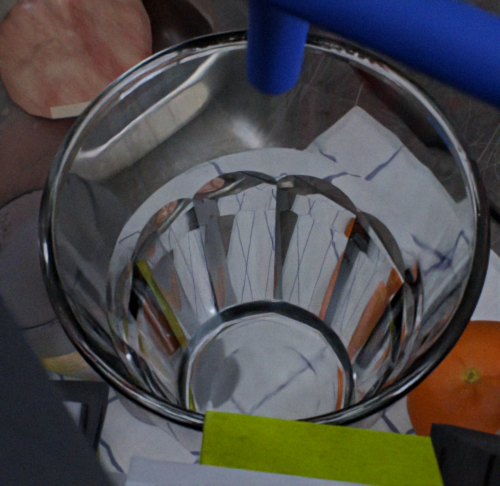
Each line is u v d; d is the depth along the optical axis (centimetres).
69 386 22.9
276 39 8.7
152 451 60.9
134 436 61.6
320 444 15.7
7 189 71.0
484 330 52.2
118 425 62.1
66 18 73.4
